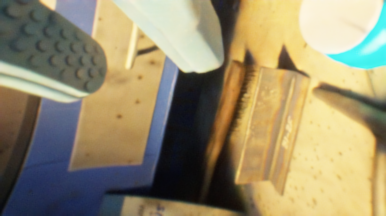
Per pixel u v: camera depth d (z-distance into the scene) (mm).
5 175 310
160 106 327
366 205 213
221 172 455
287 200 289
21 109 294
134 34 248
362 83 223
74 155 306
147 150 339
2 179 310
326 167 245
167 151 908
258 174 306
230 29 524
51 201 316
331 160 241
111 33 280
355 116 205
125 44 288
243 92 410
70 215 329
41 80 58
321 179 249
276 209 304
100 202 338
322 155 251
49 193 313
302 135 281
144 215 344
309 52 291
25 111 296
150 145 339
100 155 316
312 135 267
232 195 406
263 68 283
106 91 296
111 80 294
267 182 326
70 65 65
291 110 296
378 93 209
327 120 252
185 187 631
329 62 261
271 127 301
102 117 303
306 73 290
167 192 854
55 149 300
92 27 275
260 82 285
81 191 325
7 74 54
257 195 343
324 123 255
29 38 56
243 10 479
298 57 308
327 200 242
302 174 272
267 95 291
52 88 62
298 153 282
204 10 54
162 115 332
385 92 204
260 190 338
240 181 298
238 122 425
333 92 238
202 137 576
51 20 62
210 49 54
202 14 51
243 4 483
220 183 452
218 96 526
